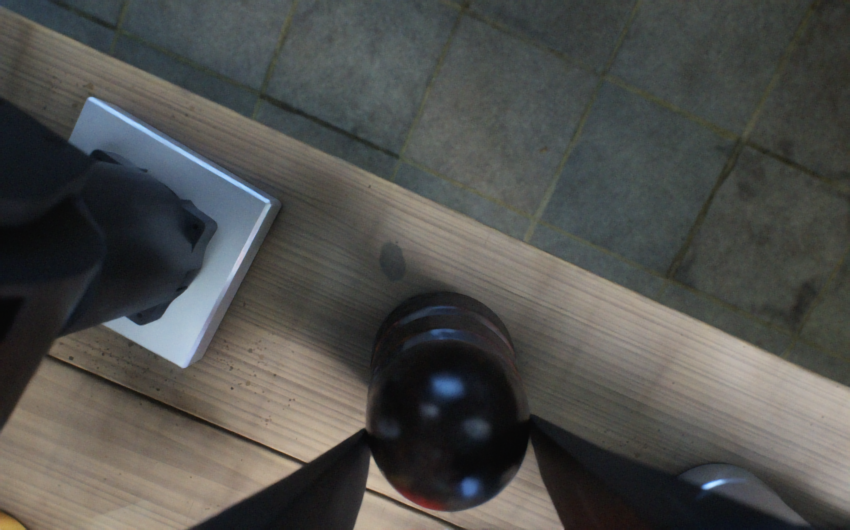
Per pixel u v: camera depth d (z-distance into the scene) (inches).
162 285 6.24
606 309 7.73
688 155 37.59
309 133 37.99
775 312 39.42
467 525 8.40
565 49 36.58
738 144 37.34
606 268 39.13
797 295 39.15
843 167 37.48
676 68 36.57
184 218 6.56
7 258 2.91
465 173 38.19
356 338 7.91
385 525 8.46
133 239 5.37
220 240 7.06
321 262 7.72
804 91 36.66
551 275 7.67
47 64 7.33
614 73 36.73
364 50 36.91
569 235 38.82
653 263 38.97
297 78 37.33
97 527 8.59
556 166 37.93
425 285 7.74
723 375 7.86
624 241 38.74
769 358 7.80
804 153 37.37
